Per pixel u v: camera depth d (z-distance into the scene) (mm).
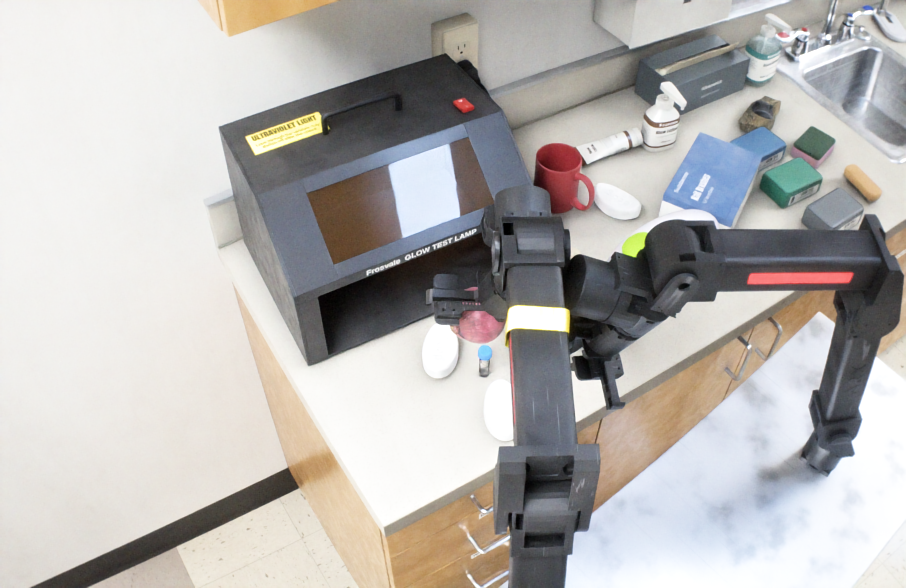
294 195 1174
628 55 1711
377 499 1142
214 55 1218
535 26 1543
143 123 1225
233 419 1827
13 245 1219
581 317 938
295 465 1888
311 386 1266
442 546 1363
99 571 1918
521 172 1286
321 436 1342
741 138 1604
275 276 1249
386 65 1419
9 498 1575
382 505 1136
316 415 1232
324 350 1276
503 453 699
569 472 743
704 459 1171
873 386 1249
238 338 1667
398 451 1193
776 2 1877
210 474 1914
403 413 1236
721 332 1336
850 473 1146
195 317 1561
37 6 994
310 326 1222
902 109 1961
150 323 1505
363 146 1226
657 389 1416
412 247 1223
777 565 1056
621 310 861
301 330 1218
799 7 1931
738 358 1552
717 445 1186
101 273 1364
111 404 1580
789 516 1105
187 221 1402
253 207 1207
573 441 710
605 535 1096
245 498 2054
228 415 1809
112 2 1060
